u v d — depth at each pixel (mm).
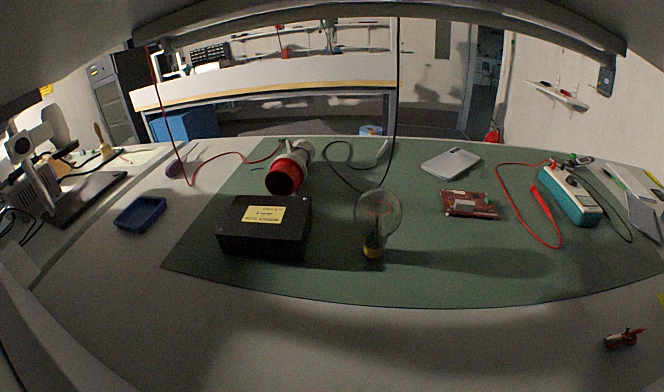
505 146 541
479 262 272
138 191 544
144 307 271
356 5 186
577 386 93
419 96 2816
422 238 327
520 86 1392
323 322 246
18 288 152
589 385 83
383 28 2626
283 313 261
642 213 201
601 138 630
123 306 270
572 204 279
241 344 231
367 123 3311
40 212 526
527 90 1306
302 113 3602
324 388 186
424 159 517
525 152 505
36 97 263
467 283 251
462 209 344
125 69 1854
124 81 1874
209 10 200
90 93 1960
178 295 288
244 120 3876
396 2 176
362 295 267
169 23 213
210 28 225
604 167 393
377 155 531
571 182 302
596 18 78
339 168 519
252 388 190
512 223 315
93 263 341
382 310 248
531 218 314
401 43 2514
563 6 102
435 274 273
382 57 1337
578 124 811
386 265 298
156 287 300
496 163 473
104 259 349
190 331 244
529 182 396
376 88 1502
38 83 232
